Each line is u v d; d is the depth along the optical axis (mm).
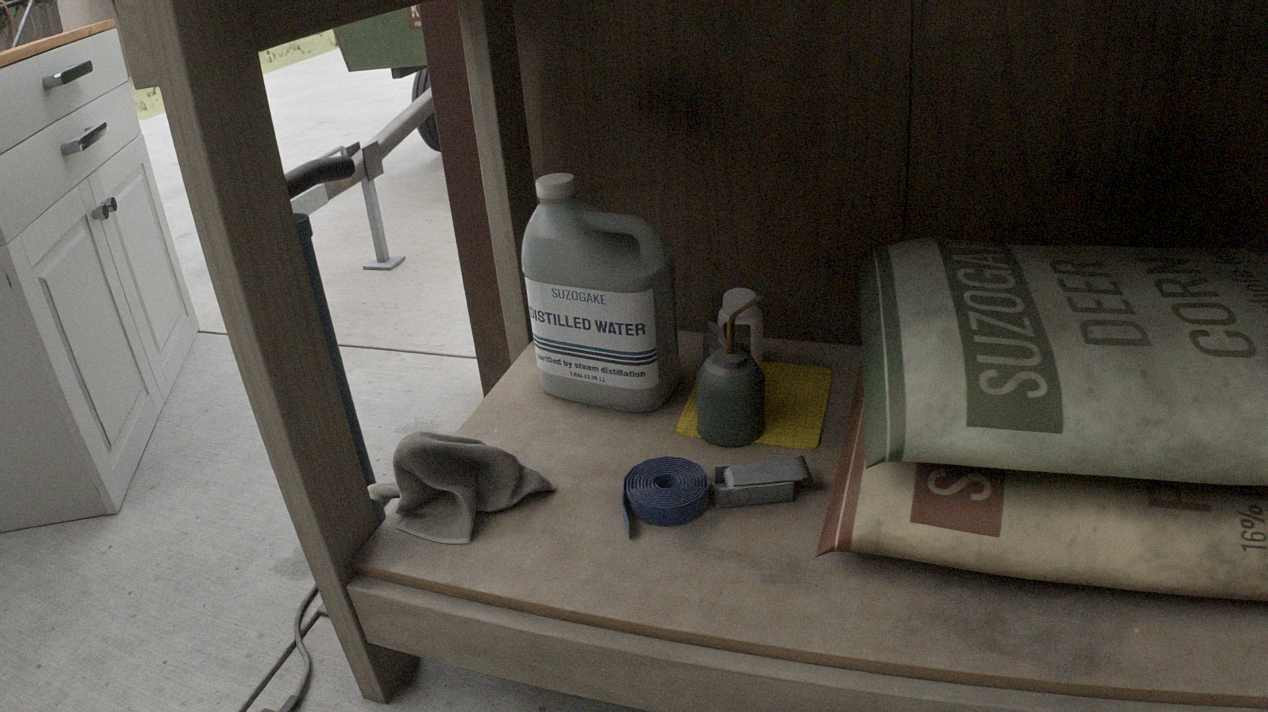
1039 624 695
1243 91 848
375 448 1447
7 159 1092
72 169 1334
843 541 744
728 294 1101
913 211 1094
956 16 945
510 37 1098
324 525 821
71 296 1279
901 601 746
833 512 779
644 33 1092
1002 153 1011
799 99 1070
